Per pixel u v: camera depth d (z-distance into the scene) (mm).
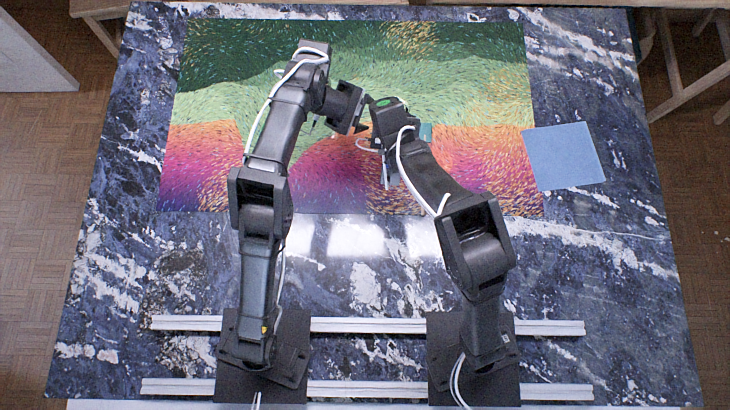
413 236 1090
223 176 1133
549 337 1019
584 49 1261
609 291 1052
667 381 992
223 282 1053
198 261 1068
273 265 789
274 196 694
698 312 1790
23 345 1736
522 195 1122
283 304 1038
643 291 1052
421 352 1007
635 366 1001
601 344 1015
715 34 2206
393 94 1209
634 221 1105
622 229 1099
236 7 1298
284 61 1239
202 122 1180
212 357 1001
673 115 2065
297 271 1062
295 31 1271
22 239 1866
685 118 2061
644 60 2157
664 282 1059
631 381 991
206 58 1241
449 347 966
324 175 1135
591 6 1989
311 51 872
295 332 984
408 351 1008
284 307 1036
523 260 1074
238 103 1198
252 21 1280
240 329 821
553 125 1186
